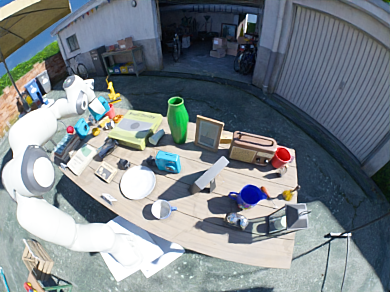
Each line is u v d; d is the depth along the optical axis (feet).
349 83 4.122
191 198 2.208
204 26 24.734
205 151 2.811
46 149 6.122
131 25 8.843
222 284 2.753
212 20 23.120
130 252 1.779
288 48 6.403
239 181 2.370
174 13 23.767
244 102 8.170
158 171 2.538
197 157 2.724
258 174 2.438
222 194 2.234
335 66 4.429
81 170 2.489
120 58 11.871
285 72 7.526
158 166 2.441
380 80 2.271
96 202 4.373
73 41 11.267
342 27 2.762
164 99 8.486
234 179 2.400
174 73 11.259
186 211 2.070
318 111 6.719
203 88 9.285
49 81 12.779
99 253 3.182
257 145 2.228
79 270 2.595
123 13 7.964
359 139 4.639
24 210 0.489
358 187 3.953
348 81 4.127
